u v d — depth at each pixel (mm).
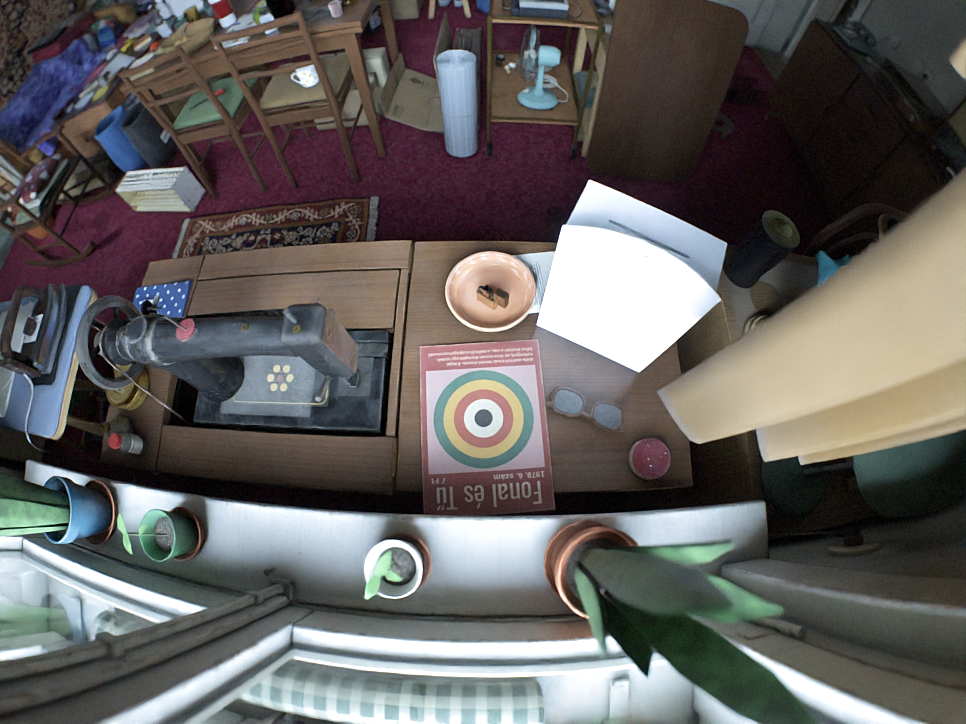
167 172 1604
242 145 1469
